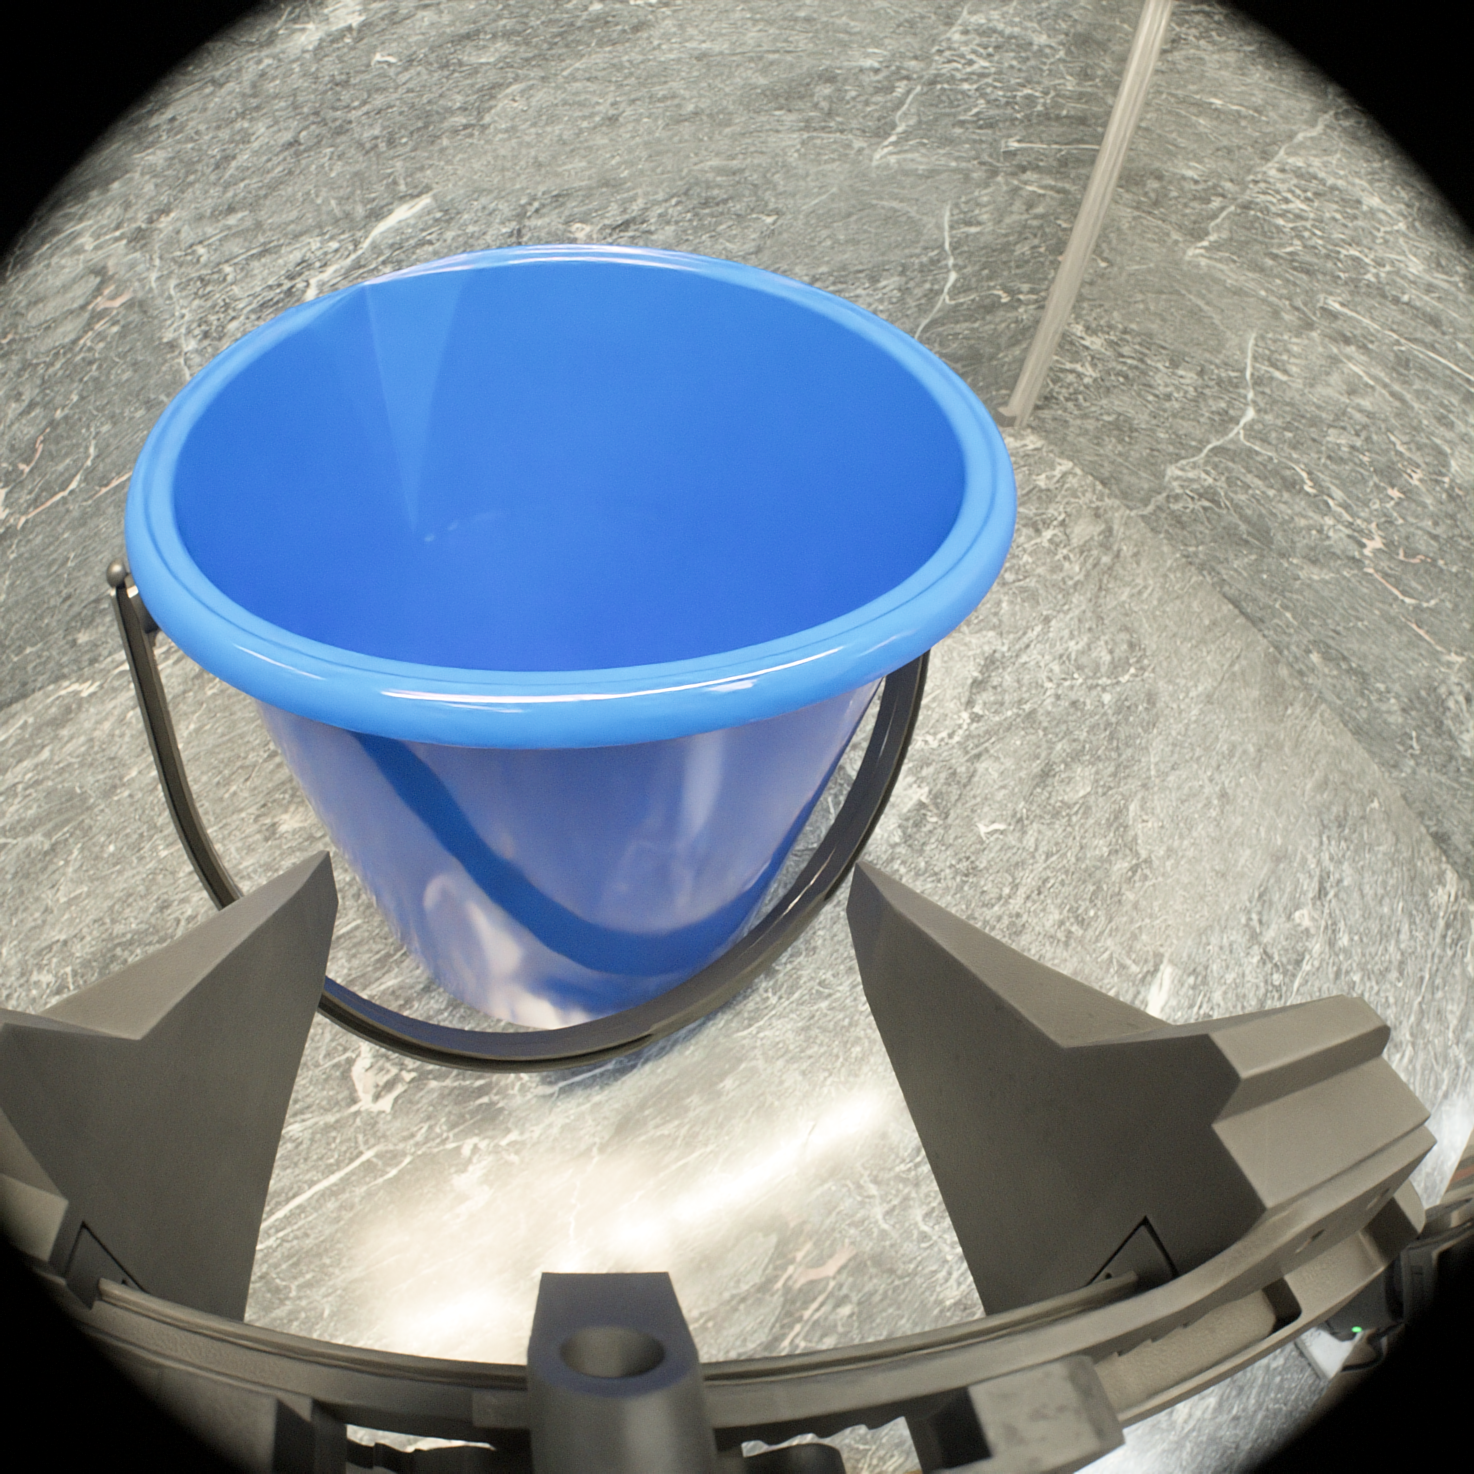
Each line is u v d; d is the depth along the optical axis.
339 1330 0.243
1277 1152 0.050
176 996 0.068
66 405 0.299
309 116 0.269
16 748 0.378
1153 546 0.719
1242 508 0.635
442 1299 0.266
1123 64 0.466
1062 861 0.464
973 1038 0.093
